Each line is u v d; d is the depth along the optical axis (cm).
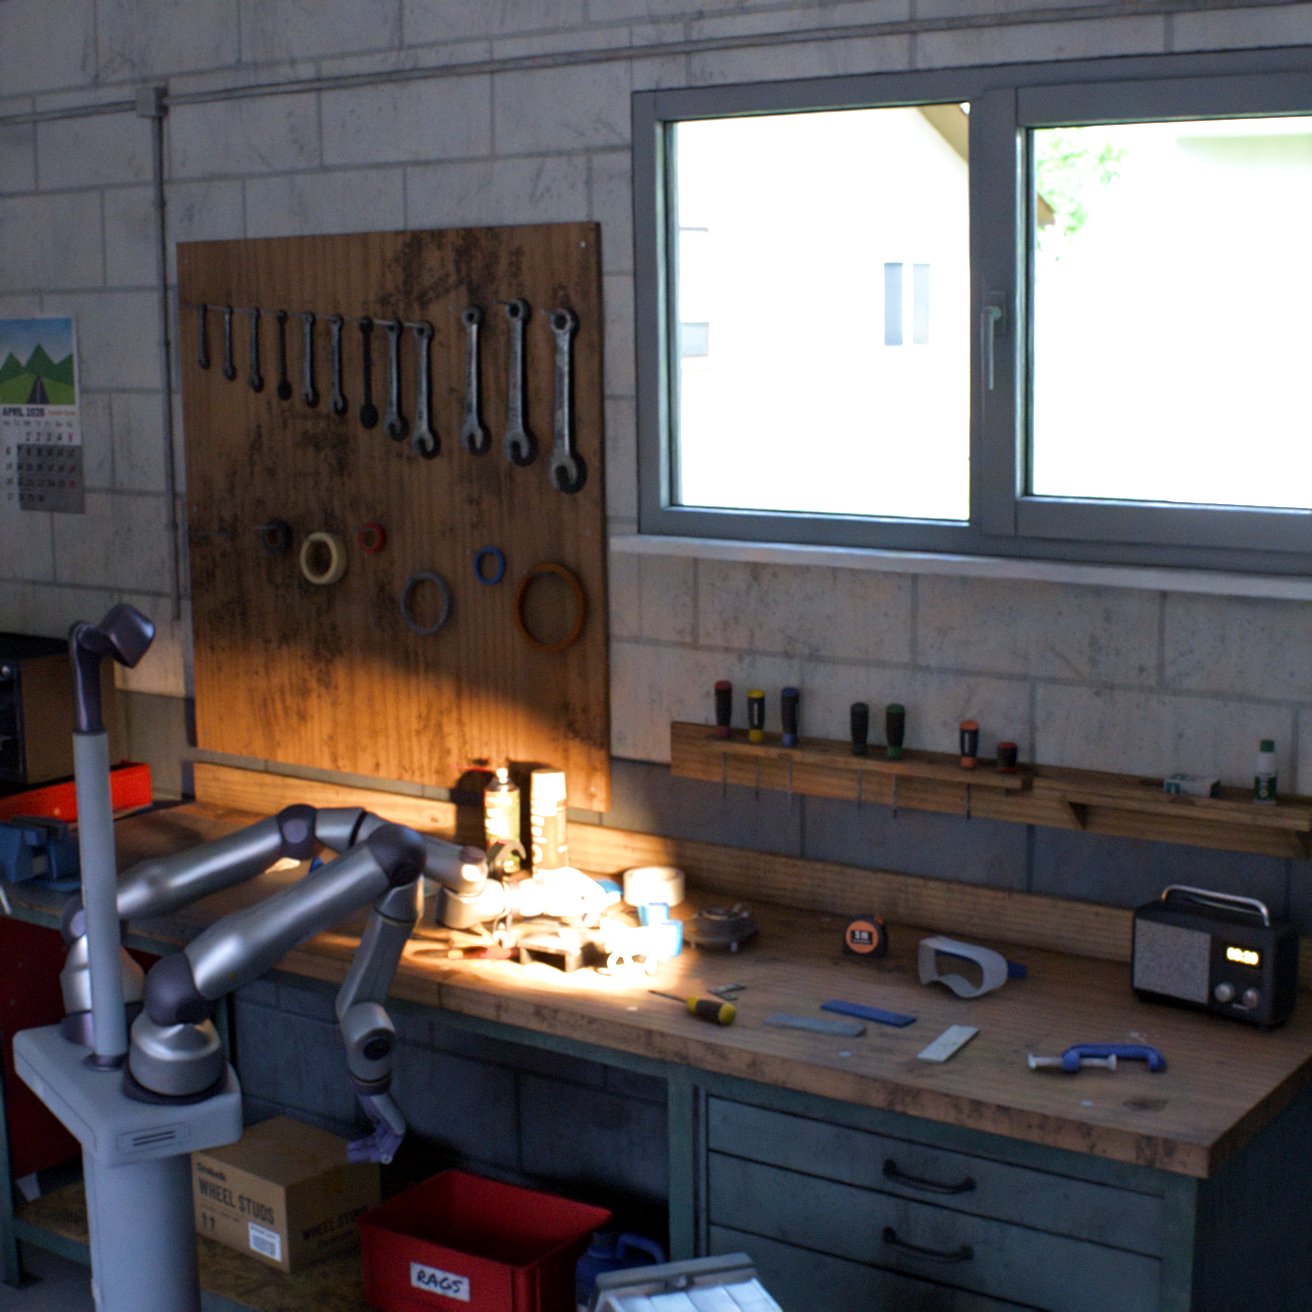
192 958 313.3
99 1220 333.4
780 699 385.7
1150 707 344.4
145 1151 313.6
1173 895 330.3
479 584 420.1
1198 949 319.5
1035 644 354.9
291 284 438.7
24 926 456.8
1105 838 352.1
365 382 430.4
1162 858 346.6
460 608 423.8
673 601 396.4
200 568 465.7
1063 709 353.5
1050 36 338.4
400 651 434.7
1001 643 358.6
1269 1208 306.9
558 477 405.2
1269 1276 310.3
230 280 448.8
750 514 384.0
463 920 353.5
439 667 429.1
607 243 394.2
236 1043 483.5
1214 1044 310.0
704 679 394.8
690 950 362.0
